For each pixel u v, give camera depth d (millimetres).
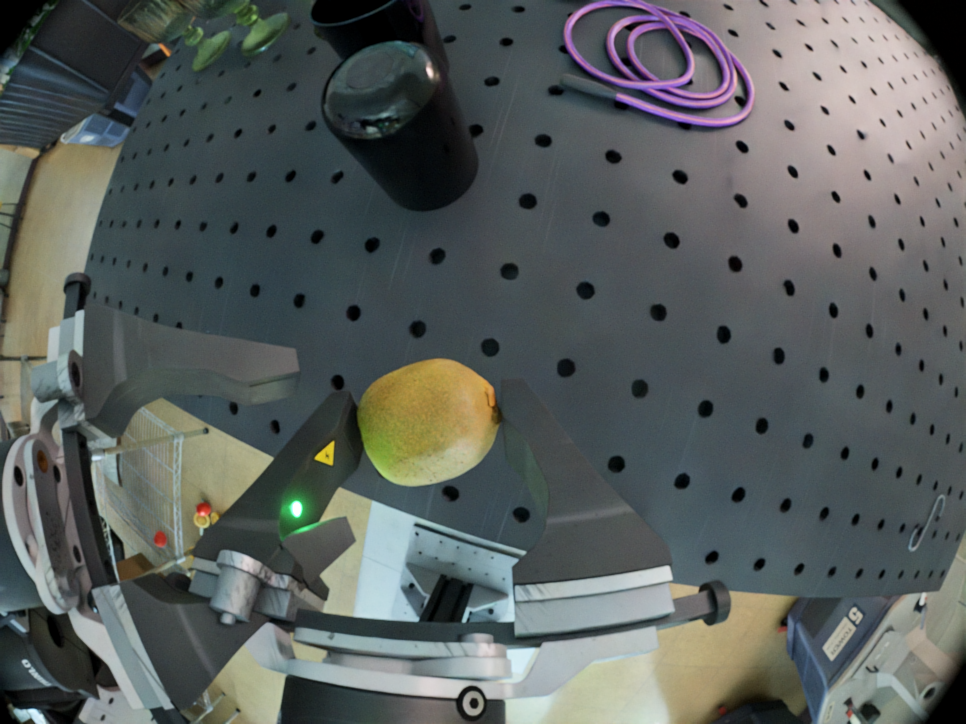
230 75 279
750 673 899
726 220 207
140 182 309
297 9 261
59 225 1619
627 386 226
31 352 1781
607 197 222
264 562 89
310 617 83
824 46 158
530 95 226
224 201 278
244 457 1214
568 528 90
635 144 215
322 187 258
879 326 181
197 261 286
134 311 311
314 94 258
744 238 205
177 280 293
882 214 170
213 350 102
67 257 1552
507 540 244
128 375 83
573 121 222
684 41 191
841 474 194
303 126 260
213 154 282
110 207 326
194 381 105
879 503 183
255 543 94
